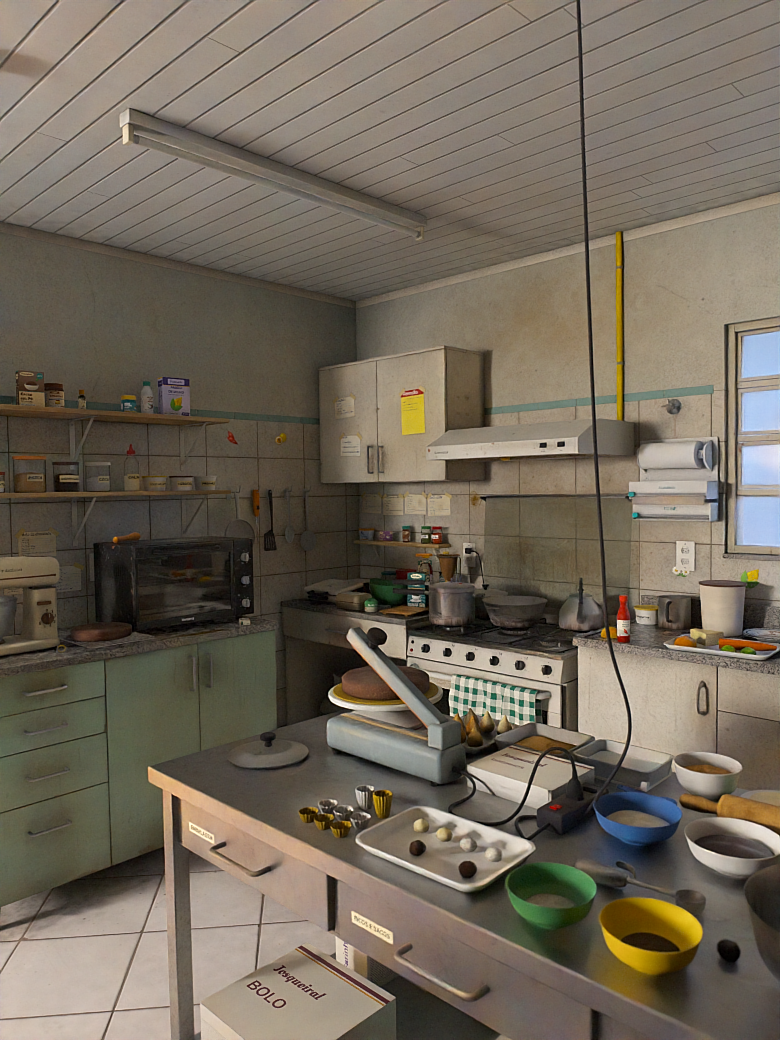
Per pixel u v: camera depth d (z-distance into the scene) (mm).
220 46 1815
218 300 3679
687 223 3002
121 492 3067
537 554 3552
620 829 1200
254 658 3151
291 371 4007
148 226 3051
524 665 2915
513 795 1397
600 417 3302
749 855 1111
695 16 1718
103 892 2729
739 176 2626
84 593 3230
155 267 3438
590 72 1953
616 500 3265
